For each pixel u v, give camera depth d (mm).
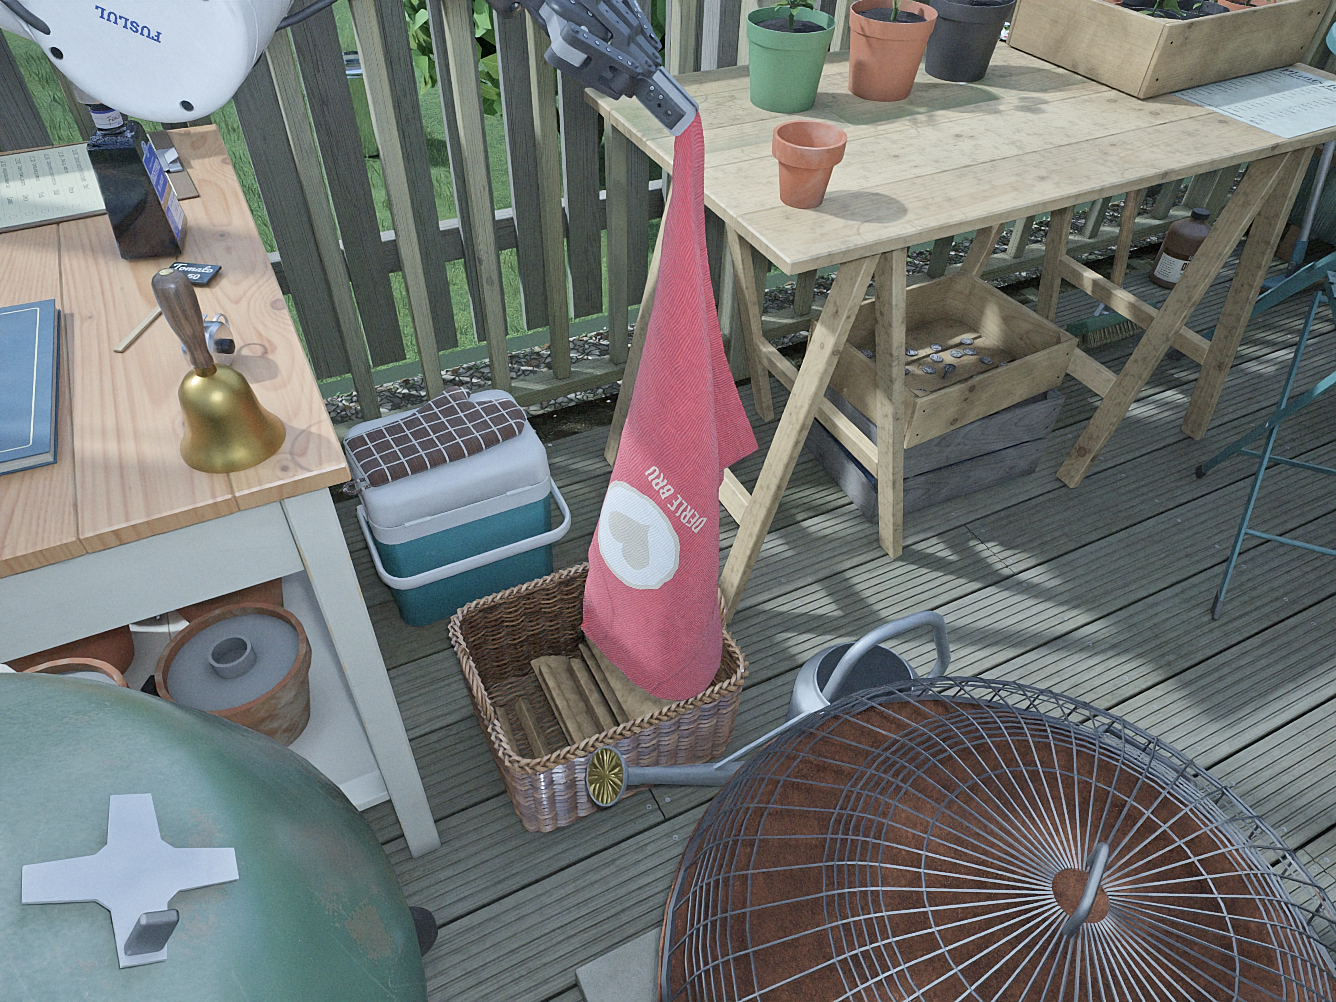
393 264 1887
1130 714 1454
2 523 694
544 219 1625
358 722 1195
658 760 1285
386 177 1442
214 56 443
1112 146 1295
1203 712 1461
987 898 1000
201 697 1069
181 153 1188
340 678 1245
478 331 2058
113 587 758
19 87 1405
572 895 1218
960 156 1256
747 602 1598
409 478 1365
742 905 923
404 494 1341
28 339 847
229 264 985
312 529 806
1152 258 2627
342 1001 414
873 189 1171
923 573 1660
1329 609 1628
